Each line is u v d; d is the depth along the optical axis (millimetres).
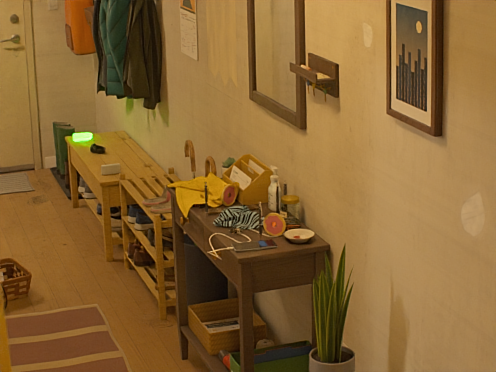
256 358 3911
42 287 5597
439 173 3013
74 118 7759
